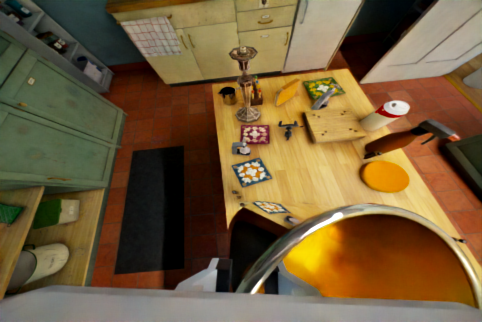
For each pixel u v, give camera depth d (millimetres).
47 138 1016
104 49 1840
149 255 1206
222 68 1710
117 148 1630
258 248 118
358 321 54
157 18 1164
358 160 576
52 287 69
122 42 1782
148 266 1177
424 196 510
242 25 1304
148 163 1538
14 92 898
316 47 1575
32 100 977
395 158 569
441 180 1297
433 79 1746
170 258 1189
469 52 1452
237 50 405
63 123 1116
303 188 547
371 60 1935
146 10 1142
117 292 66
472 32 1270
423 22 1154
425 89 1698
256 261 91
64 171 1074
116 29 1648
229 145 638
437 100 1627
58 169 1043
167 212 1332
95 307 58
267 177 572
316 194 535
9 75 892
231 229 232
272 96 732
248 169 585
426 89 1695
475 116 1520
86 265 1111
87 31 1641
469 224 1156
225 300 63
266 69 1782
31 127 948
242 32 1358
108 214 1363
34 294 63
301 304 61
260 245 119
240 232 180
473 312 59
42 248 1062
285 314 57
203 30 1312
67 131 1132
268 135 641
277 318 55
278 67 1771
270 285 94
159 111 1819
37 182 938
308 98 712
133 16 1170
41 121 995
